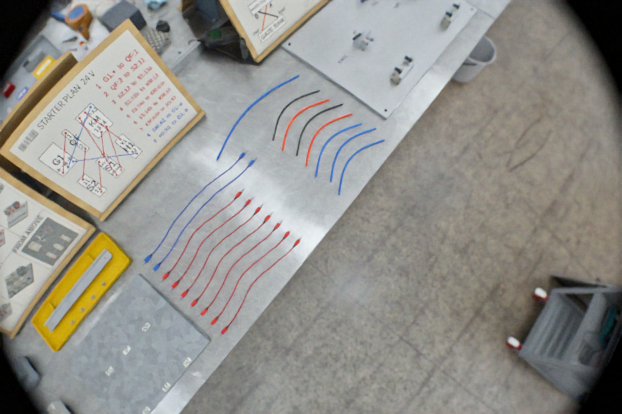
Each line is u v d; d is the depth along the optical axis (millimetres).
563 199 1802
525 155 1864
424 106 953
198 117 896
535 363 1425
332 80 957
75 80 637
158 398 719
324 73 957
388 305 1627
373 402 1508
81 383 732
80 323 766
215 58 975
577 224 1766
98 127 722
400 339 1587
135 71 726
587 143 1911
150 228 838
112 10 935
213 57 976
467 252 1706
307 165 895
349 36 996
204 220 848
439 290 1652
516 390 1528
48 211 712
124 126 768
